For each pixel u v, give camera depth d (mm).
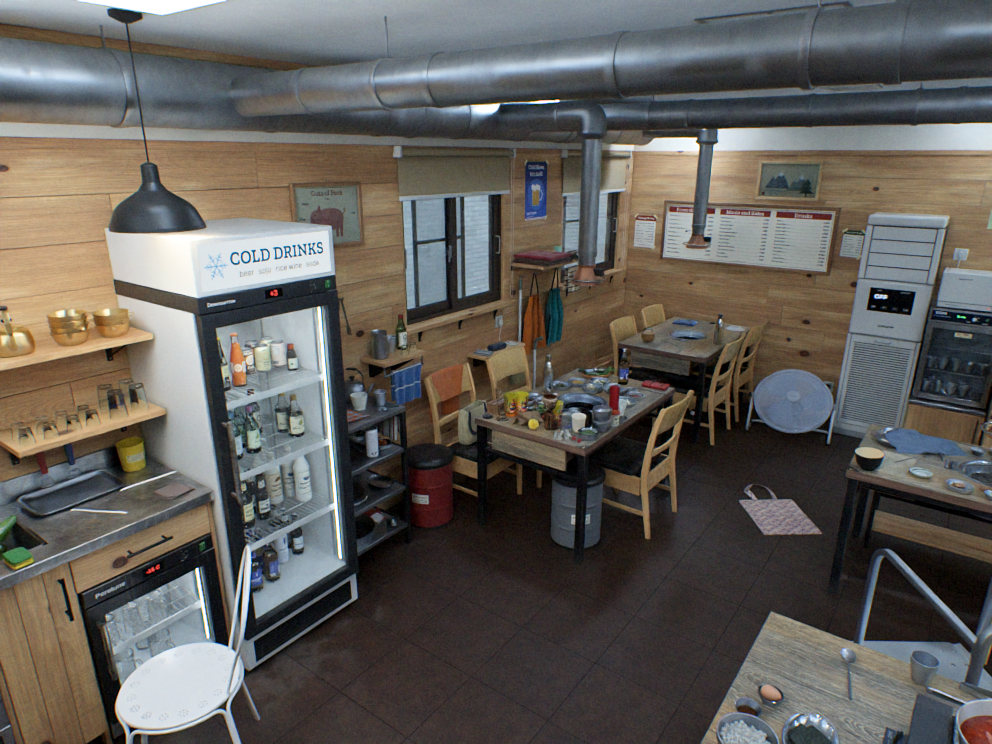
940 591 3490
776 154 5478
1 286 2406
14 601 2164
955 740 1660
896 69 1309
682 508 4305
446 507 4066
